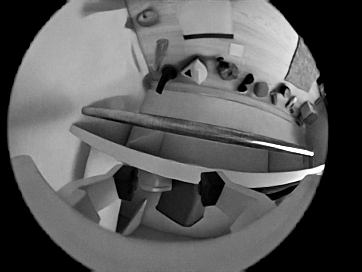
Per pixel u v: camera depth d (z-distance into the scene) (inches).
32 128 2.13
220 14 5.31
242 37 7.21
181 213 6.83
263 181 2.91
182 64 16.61
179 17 7.80
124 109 15.59
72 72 5.26
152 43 13.24
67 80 5.05
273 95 12.29
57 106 4.73
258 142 4.12
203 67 13.98
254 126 15.21
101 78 9.30
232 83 16.59
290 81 6.72
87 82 7.55
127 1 4.64
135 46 12.99
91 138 5.49
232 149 14.48
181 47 13.12
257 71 11.03
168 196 8.80
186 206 7.00
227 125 16.37
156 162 4.34
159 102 20.69
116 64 10.84
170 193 8.86
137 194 13.69
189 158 15.18
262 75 11.01
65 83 4.94
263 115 15.67
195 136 5.26
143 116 5.86
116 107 13.53
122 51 10.80
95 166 6.14
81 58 5.52
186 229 9.98
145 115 5.90
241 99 17.41
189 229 9.90
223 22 6.38
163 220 11.26
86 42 4.97
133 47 12.64
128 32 9.82
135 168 2.11
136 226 9.53
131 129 18.94
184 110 18.97
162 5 6.00
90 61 6.79
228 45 9.77
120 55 10.81
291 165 5.26
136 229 9.10
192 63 14.24
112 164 6.82
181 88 20.62
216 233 8.46
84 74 6.78
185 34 10.49
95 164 6.19
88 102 8.47
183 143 16.35
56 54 2.52
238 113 16.96
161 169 4.18
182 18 7.85
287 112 13.29
